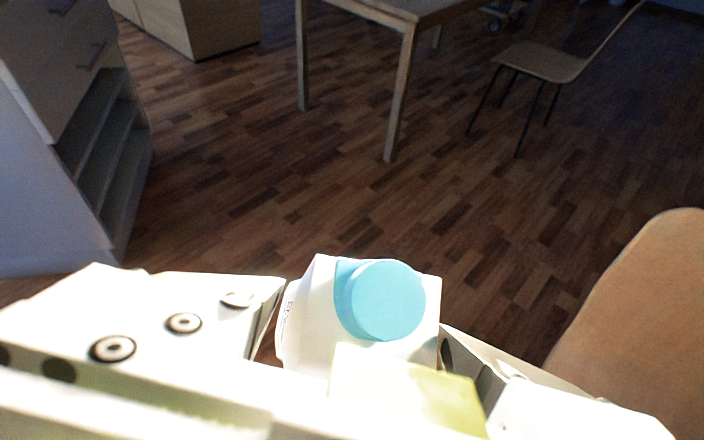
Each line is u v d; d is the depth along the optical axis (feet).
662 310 2.327
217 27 8.213
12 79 2.801
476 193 6.075
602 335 2.613
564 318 4.603
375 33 10.345
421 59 9.412
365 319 0.427
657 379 2.516
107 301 0.265
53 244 4.132
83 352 0.215
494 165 6.624
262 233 5.171
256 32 9.011
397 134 6.055
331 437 0.174
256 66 8.505
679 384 2.458
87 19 4.015
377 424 0.186
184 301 0.290
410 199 5.862
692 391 2.430
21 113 3.001
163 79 7.807
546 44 10.725
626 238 5.627
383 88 8.241
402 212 5.652
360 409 0.192
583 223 5.780
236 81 7.974
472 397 0.226
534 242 5.432
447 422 0.201
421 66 9.138
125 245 4.816
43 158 3.332
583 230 5.676
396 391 0.212
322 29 10.261
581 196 6.219
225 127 6.807
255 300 0.352
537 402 0.298
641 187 6.505
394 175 6.233
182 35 7.979
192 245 4.943
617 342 2.574
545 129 7.574
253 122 6.981
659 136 7.716
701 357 2.316
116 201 4.779
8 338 0.210
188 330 0.260
